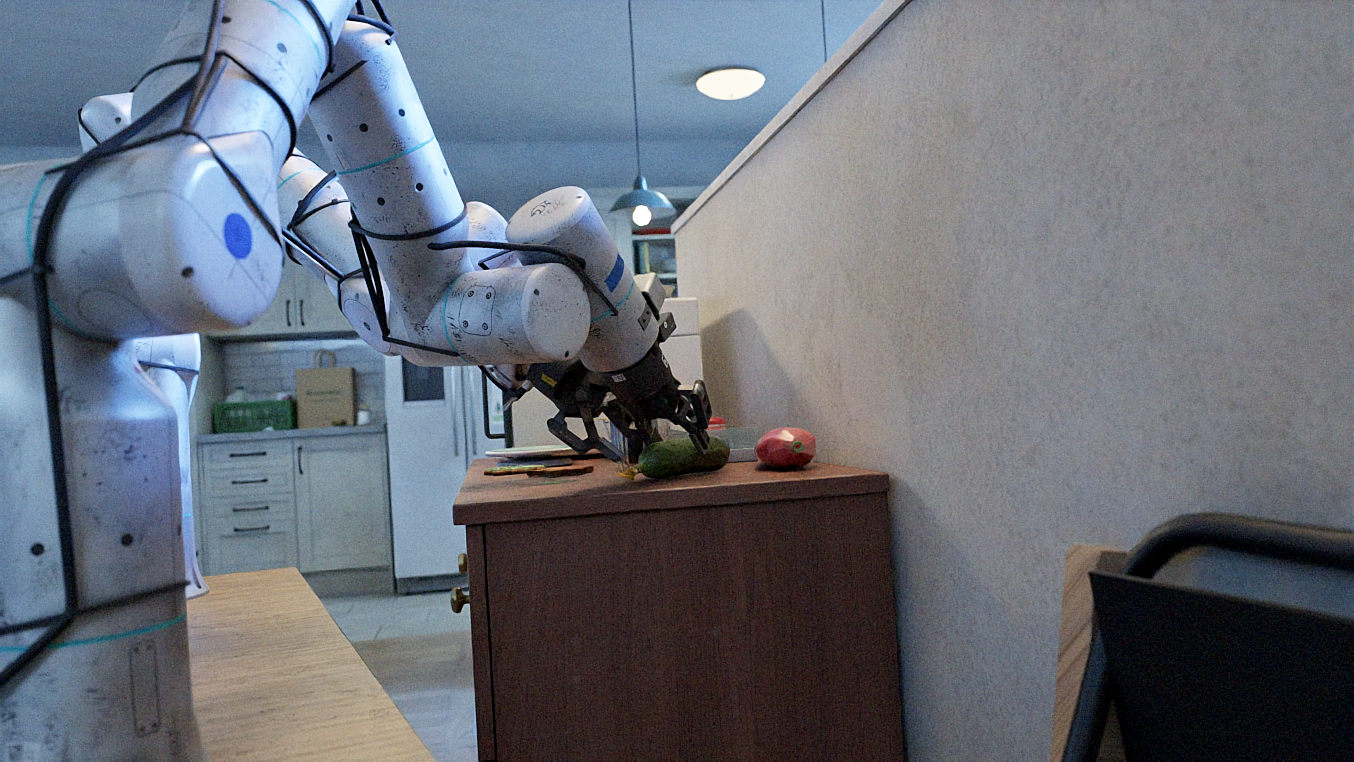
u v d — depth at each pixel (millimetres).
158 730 640
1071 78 768
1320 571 560
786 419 1564
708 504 1102
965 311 959
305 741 781
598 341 1109
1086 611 728
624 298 1098
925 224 1035
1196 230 642
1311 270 555
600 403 1282
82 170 609
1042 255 821
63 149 5800
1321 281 548
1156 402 690
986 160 903
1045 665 851
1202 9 626
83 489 616
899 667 1168
